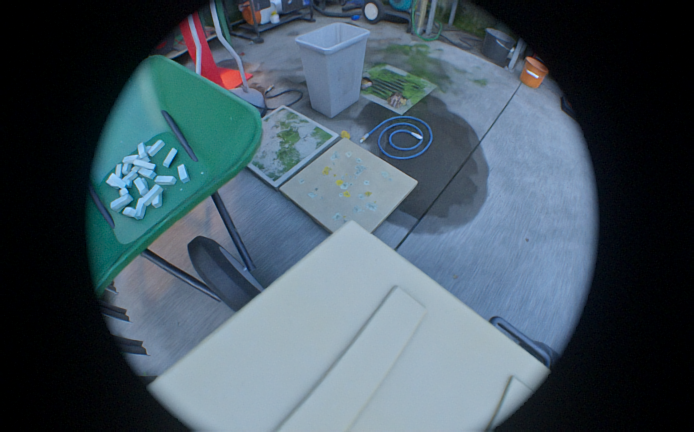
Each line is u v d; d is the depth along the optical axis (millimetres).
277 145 1132
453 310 341
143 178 638
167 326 746
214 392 229
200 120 590
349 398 243
